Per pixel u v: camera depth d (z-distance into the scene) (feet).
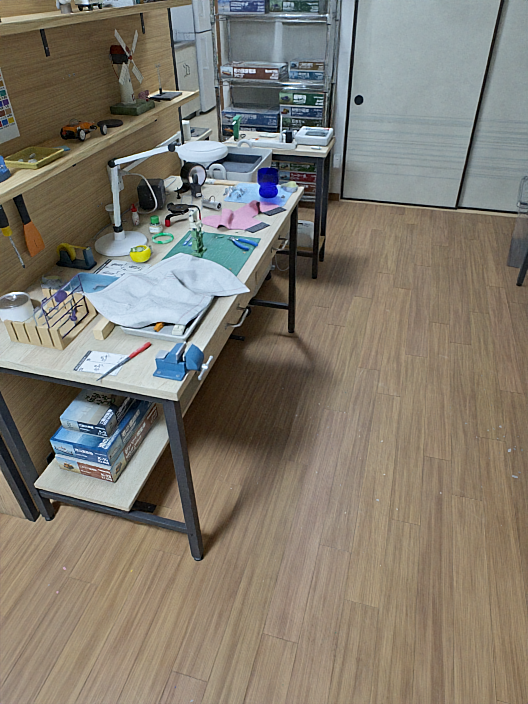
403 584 4.831
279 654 4.350
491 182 11.602
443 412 6.676
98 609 4.672
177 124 7.187
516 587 4.792
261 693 4.116
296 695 4.102
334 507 5.528
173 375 3.660
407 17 10.100
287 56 11.037
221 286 4.634
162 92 6.172
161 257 5.191
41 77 4.485
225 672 4.243
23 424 4.990
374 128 11.506
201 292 4.478
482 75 10.340
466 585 4.815
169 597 4.756
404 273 9.671
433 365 7.456
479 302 8.821
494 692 4.099
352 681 4.178
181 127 7.315
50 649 4.398
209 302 4.356
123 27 5.558
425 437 6.328
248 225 5.778
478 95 10.569
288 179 11.788
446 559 5.029
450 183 11.769
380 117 11.335
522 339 7.945
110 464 4.838
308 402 6.857
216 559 5.058
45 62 4.503
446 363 7.490
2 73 4.061
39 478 5.071
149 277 4.820
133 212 5.750
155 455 5.296
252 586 4.833
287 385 7.138
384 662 4.290
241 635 4.478
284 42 10.890
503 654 4.326
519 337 7.988
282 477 5.860
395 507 5.519
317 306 8.772
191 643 4.429
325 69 10.014
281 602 4.708
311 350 7.777
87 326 4.210
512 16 9.713
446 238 10.880
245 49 11.179
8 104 4.171
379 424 6.515
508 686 4.132
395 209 12.187
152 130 6.532
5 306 4.215
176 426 3.847
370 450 6.169
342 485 5.760
